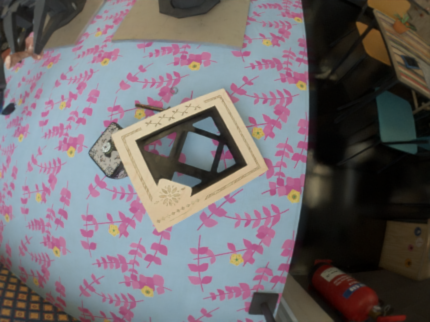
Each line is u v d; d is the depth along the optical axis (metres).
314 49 1.482
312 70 1.428
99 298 0.337
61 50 0.493
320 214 1.190
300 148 0.419
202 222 0.385
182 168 0.361
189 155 0.414
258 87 0.450
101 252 0.365
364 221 1.171
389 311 0.351
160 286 0.353
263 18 0.506
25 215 0.373
